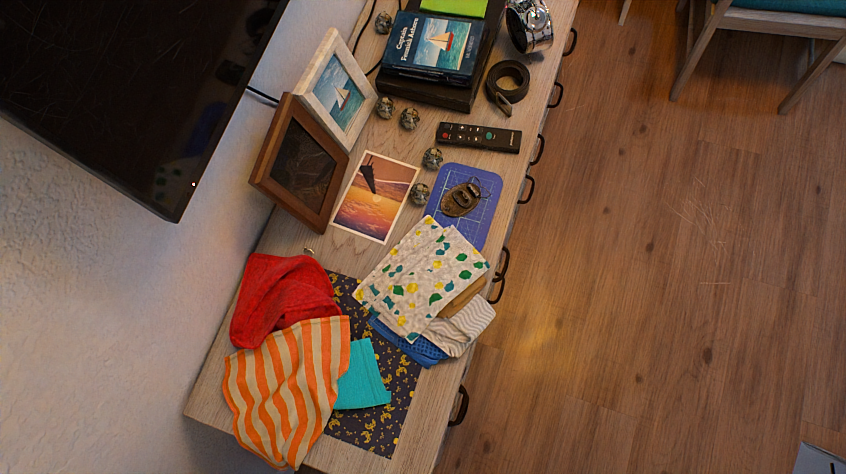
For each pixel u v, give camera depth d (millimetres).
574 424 1690
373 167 1097
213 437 1158
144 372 865
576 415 1698
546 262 1869
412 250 1012
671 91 2003
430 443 914
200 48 619
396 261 1010
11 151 551
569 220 1909
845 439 1594
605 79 2076
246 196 1009
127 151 558
